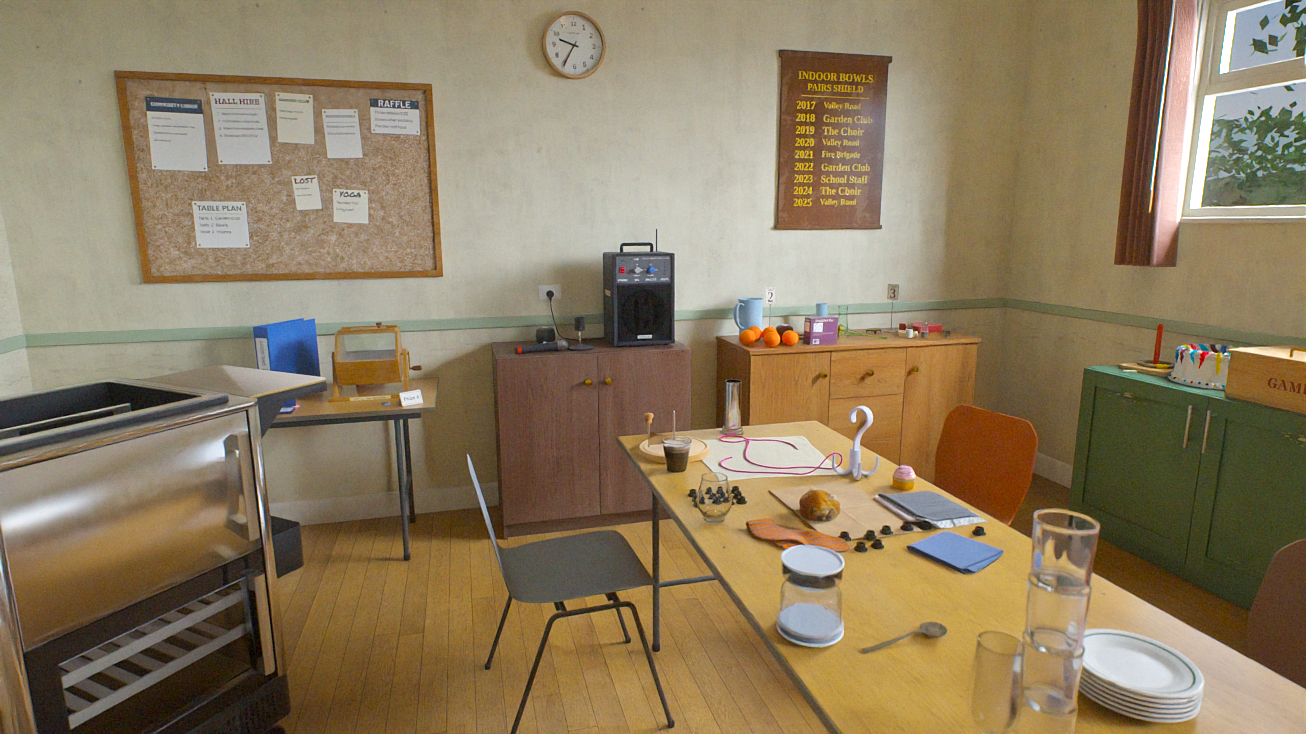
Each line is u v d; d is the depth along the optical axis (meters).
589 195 3.581
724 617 2.660
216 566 1.762
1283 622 1.542
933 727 1.034
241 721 1.902
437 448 3.611
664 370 3.351
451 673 2.336
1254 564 2.623
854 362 3.585
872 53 3.832
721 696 2.217
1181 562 2.885
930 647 1.228
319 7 3.134
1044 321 4.060
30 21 2.883
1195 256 3.208
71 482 1.466
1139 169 3.314
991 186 4.168
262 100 3.129
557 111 3.469
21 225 2.997
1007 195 4.207
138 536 1.592
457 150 3.384
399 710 2.160
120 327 3.157
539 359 3.189
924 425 3.761
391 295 3.424
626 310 3.372
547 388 3.223
